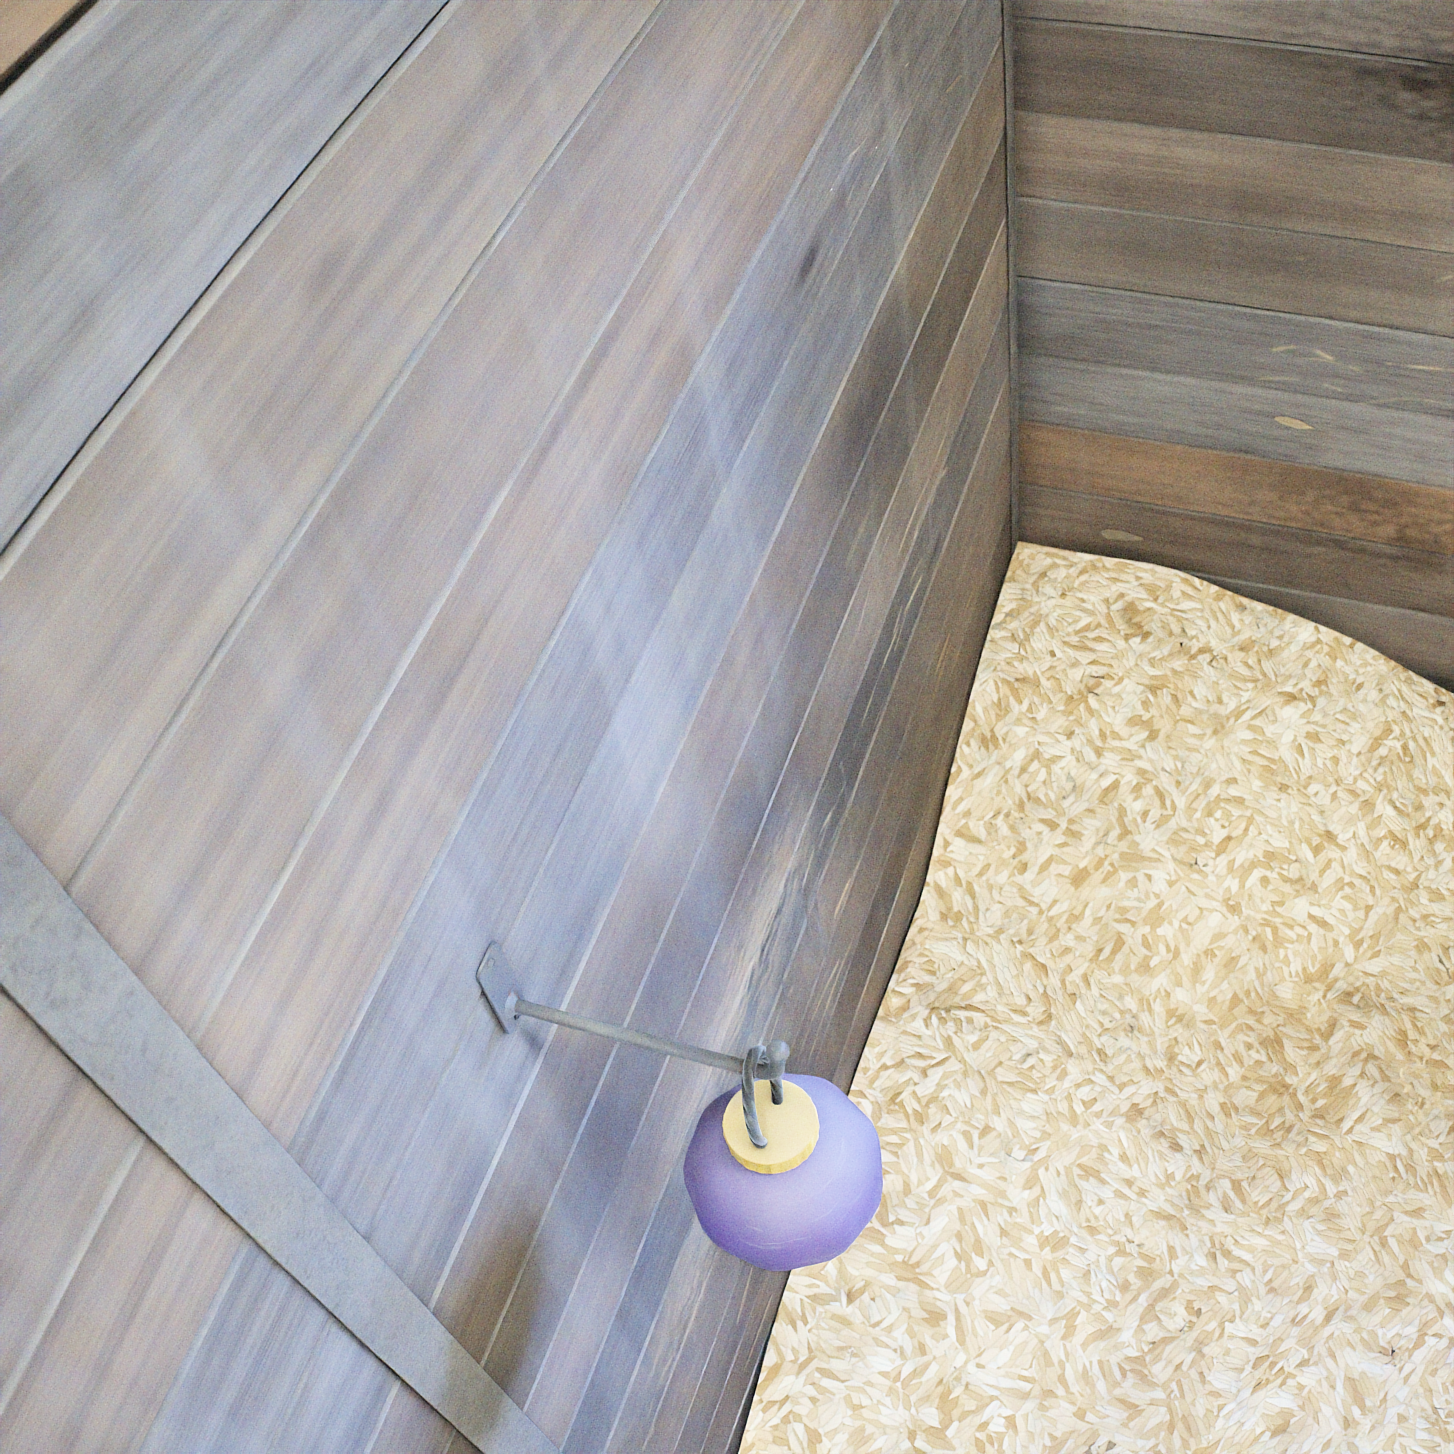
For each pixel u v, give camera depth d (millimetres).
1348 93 1962
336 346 810
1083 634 2687
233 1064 847
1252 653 2664
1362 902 2559
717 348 1308
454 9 843
